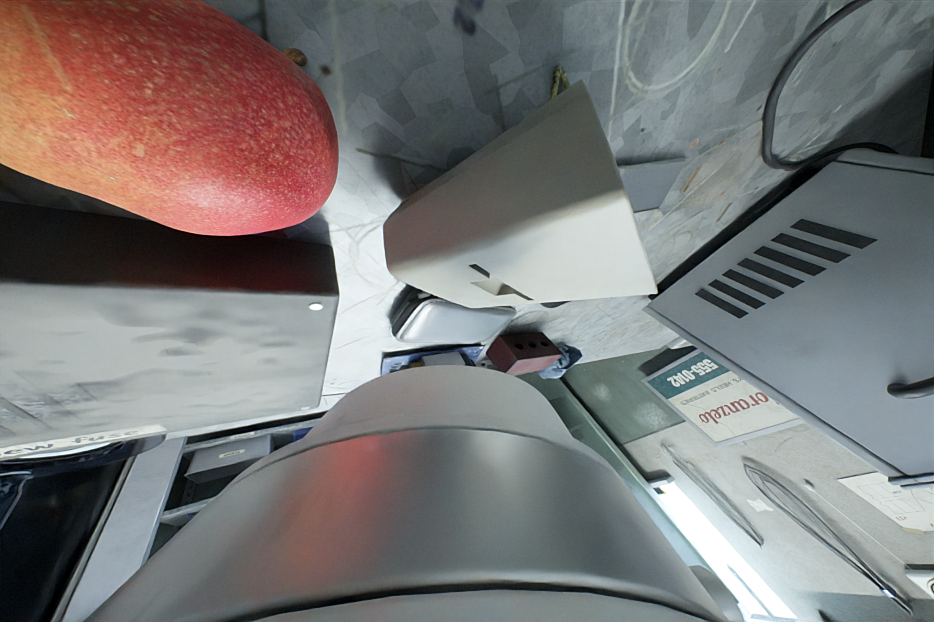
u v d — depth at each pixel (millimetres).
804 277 268
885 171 229
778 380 285
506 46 114
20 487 181
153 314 92
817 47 167
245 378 138
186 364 116
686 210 262
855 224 242
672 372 1494
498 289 141
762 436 1258
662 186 210
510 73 122
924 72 222
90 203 108
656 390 1564
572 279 111
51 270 79
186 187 65
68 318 84
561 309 343
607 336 512
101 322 88
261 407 167
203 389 134
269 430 1739
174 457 859
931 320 214
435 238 105
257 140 66
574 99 77
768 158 231
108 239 97
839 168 249
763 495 1259
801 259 269
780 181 280
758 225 295
